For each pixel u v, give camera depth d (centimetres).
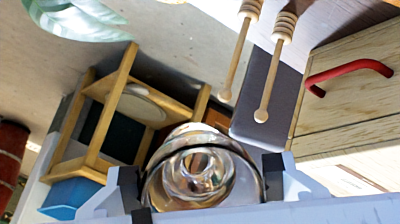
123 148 312.6
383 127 48.2
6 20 270.8
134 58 268.0
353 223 23.6
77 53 280.8
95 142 236.7
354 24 56.1
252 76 115.6
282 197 29.0
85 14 69.8
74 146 285.5
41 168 275.4
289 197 28.5
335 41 59.2
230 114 288.4
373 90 51.2
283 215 24.3
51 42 278.1
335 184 57.5
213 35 230.0
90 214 26.6
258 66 116.3
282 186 28.7
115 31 74.0
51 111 368.3
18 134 410.2
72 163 249.4
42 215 271.9
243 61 241.6
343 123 52.6
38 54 295.0
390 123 47.7
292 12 57.2
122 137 313.4
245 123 111.9
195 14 220.1
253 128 111.6
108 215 28.0
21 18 264.6
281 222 24.0
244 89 114.7
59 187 253.6
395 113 47.9
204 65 254.5
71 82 315.7
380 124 48.6
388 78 50.2
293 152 56.8
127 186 28.4
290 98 113.6
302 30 59.5
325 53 59.7
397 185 53.2
